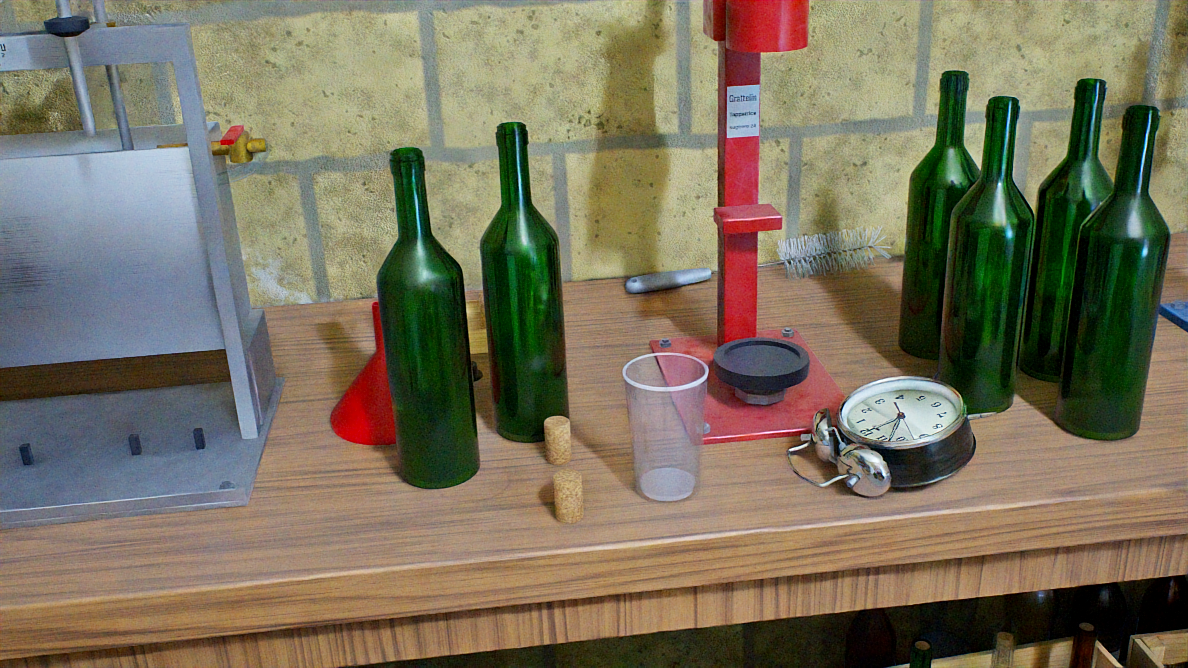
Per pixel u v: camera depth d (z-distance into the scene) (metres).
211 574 0.915
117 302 1.074
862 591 1.021
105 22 1.000
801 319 1.348
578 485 0.951
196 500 1.002
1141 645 1.591
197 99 0.985
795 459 1.045
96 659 0.954
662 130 1.437
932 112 1.470
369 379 1.119
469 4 1.351
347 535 0.959
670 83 1.416
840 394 1.145
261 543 0.954
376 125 1.393
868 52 1.430
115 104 1.029
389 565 0.916
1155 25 1.461
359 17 1.342
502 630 0.991
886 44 1.429
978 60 1.451
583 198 1.460
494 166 1.430
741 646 1.768
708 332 1.324
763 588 1.007
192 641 0.958
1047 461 1.023
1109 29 1.455
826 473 1.020
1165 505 0.980
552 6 1.363
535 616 0.990
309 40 1.345
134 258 1.060
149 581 0.910
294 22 1.335
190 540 0.963
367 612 0.926
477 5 1.352
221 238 1.035
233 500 1.007
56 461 1.089
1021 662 1.605
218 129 1.113
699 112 1.434
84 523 0.995
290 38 1.342
